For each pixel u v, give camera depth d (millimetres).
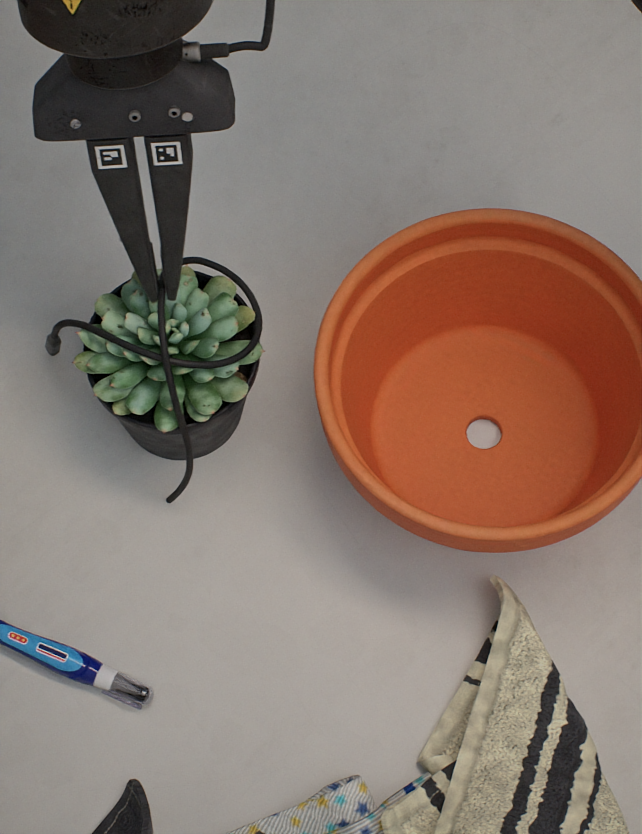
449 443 1329
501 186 1406
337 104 1431
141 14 1044
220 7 1460
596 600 1299
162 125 1132
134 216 1188
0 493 1330
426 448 1327
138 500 1327
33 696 1281
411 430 1332
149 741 1270
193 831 1249
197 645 1291
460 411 1336
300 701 1278
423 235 1273
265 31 1113
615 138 1418
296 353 1363
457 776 1230
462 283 1318
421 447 1328
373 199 1404
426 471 1322
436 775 1235
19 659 1290
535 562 1308
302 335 1368
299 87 1436
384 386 1341
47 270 1387
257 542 1316
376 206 1402
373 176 1410
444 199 1403
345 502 1325
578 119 1424
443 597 1301
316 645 1290
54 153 1420
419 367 1348
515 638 1264
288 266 1386
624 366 1286
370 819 1221
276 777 1261
